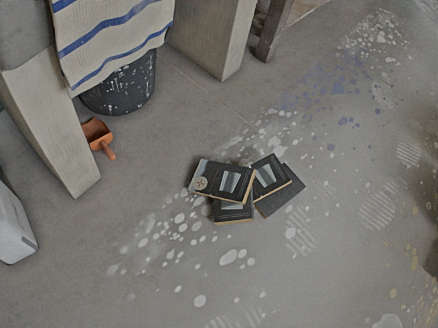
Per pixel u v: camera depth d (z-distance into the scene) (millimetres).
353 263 940
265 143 1111
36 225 862
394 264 952
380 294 896
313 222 991
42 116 593
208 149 1069
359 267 935
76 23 411
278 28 1146
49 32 444
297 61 1343
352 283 907
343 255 949
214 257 899
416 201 1083
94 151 1008
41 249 831
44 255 824
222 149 1076
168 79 1194
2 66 420
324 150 1131
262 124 1148
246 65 1284
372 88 1340
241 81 1236
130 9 480
